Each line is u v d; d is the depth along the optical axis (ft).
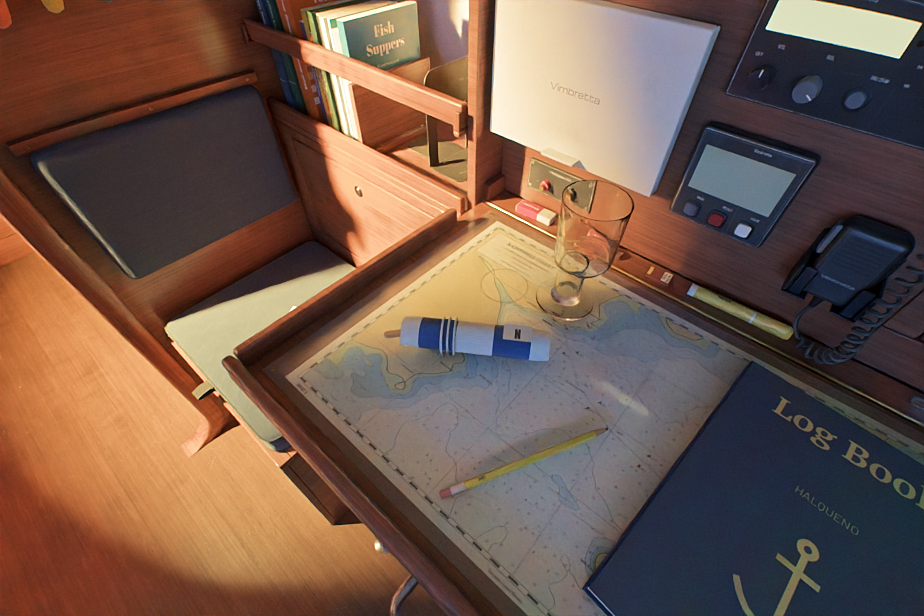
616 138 1.549
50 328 4.936
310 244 3.667
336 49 2.282
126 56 2.263
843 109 1.164
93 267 2.636
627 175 1.606
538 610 1.053
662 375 1.523
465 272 1.851
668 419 1.408
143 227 2.603
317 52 2.274
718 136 1.407
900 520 1.149
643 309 1.733
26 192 2.227
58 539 3.495
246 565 3.408
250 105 2.724
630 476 1.280
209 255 3.177
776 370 1.550
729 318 1.715
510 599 1.068
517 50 1.604
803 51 1.149
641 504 1.227
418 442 1.334
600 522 1.192
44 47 2.011
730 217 1.533
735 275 1.709
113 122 2.314
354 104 2.356
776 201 1.404
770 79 1.196
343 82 2.409
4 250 5.525
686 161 1.577
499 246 1.972
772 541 1.107
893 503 1.179
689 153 1.554
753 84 1.219
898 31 1.014
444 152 2.656
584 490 1.249
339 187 2.959
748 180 1.422
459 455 1.310
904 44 1.020
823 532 1.124
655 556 1.076
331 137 2.642
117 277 2.769
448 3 2.617
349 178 2.792
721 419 1.335
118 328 2.898
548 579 1.097
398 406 1.416
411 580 1.101
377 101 2.457
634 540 1.099
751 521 1.138
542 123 1.718
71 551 3.441
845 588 1.041
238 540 3.525
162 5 2.271
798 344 1.594
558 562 1.124
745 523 1.134
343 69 2.212
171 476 3.856
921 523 1.145
